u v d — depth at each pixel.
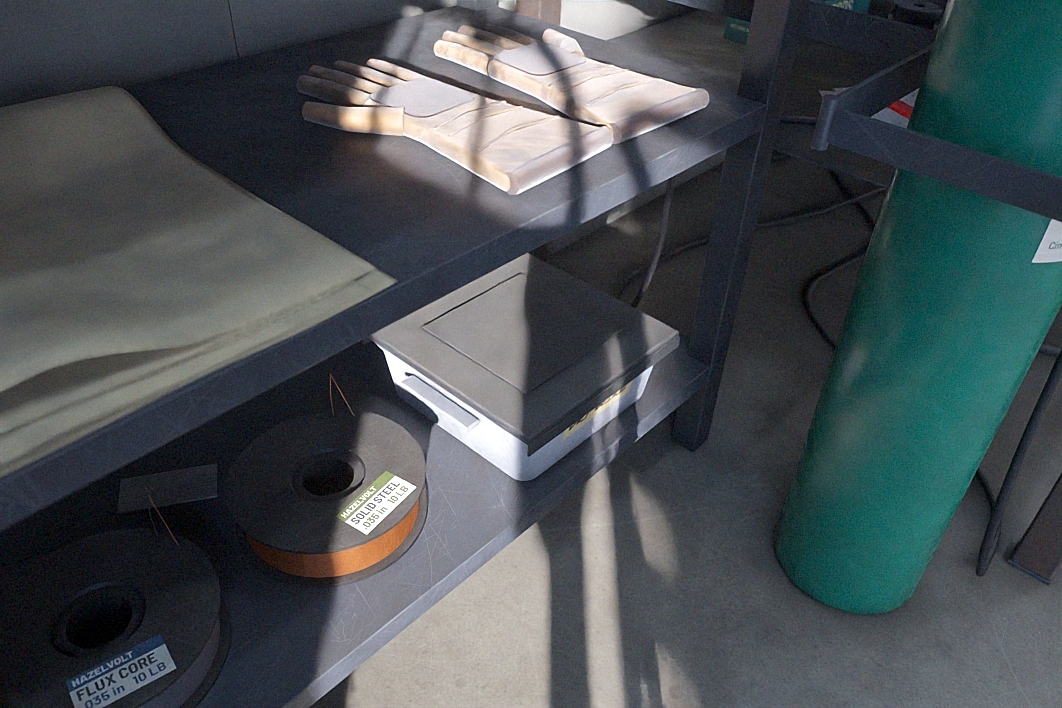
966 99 0.659
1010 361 0.765
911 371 0.790
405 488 0.850
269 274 0.579
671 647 0.963
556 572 1.039
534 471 0.926
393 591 0.817
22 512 0.450
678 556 1.067
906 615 1.010
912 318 0.766
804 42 1.466
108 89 0.766
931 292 0.742
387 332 0.979
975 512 1.147
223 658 0.749
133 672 0.679
